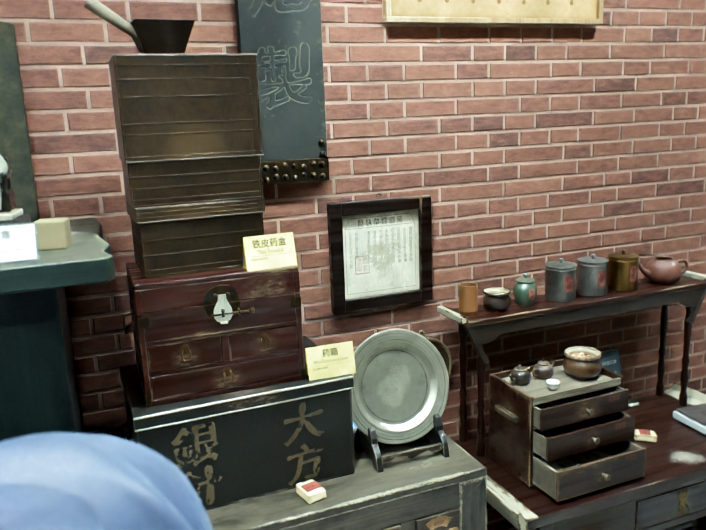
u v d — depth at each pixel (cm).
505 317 188.2
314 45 168.2
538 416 172.1
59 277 107.5
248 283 136.5
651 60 210.9
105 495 59.7
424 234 189.4
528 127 198.5
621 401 180.5
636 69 209.2
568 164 206.2
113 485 60.3
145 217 131.6
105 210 159.5
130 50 155.2
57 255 113.0
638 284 215.0
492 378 187.0
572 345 219.9
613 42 204.5
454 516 150.4
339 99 175.8
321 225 180.2
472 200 196.3
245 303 137.0
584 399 175.7
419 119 185.3
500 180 198.6
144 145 129.1
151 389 133.6
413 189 188.6
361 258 185.2
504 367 211.4
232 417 137.7
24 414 113.2
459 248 197.4
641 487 177.1
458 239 196.7
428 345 162.0
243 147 135.9
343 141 178.3
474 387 208.7
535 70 195.9
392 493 143.6
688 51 215.4
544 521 166.6
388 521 144.5
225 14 161.4
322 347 145.4
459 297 189.5
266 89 165.8
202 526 67.3
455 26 184.3
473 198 196.1
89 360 164.4
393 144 183.6
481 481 151.9
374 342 157.9
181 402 135.7
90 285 161.3
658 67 212.2
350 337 189.5
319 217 179.6
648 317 230.0
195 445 135.7
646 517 184.2
